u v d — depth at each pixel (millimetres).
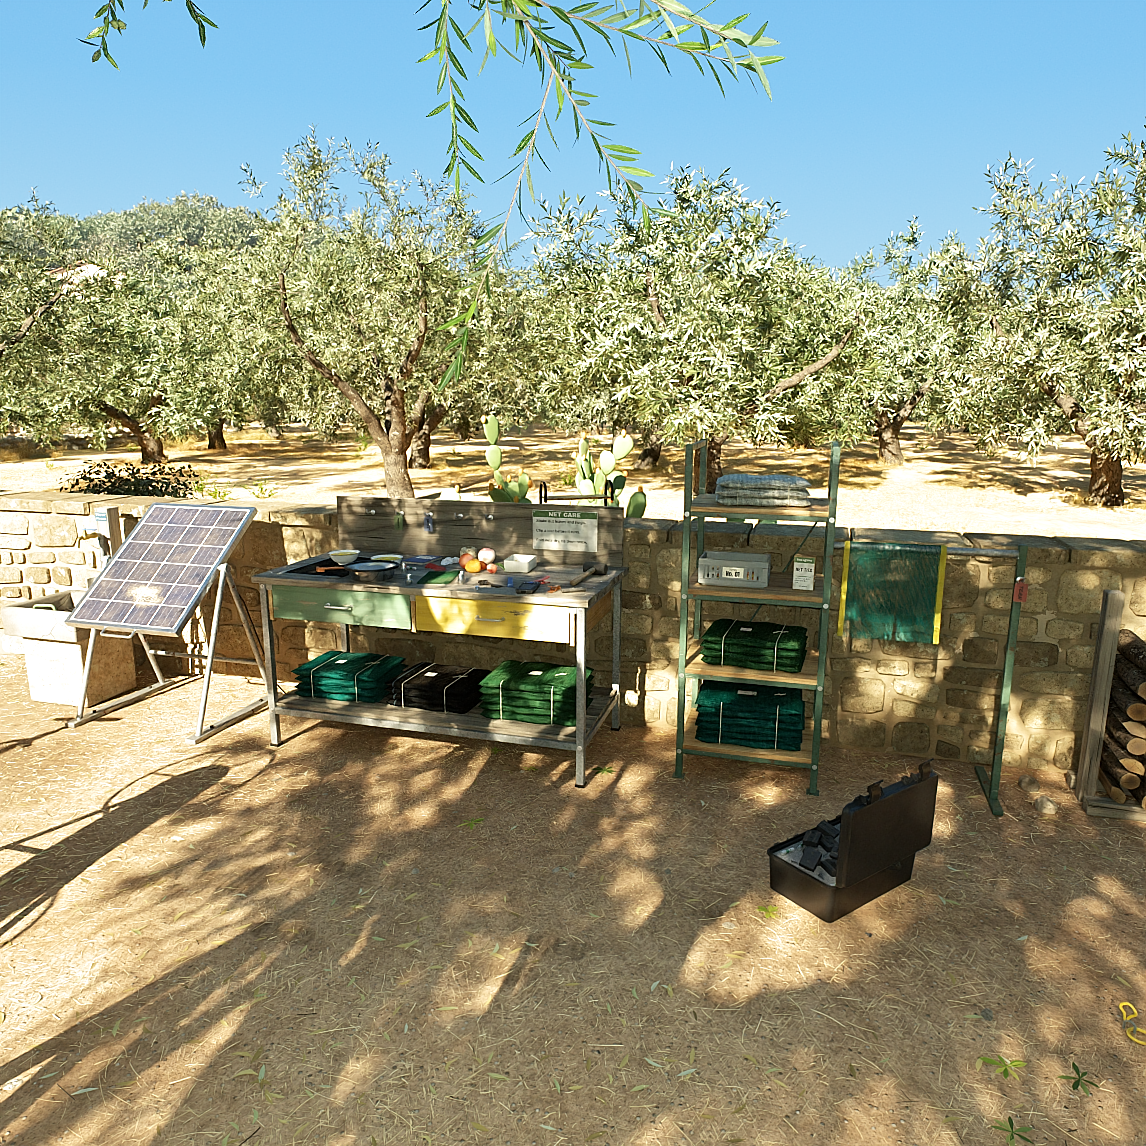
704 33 856
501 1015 2342
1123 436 11518
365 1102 2051
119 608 4231
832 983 2476
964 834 3323
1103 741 3705
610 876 3020
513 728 3782
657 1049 2221
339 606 3860
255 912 2804
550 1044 2238
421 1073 2140
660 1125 1989
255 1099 2058
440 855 3155
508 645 4533
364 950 2613
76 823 3381
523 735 3747
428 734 4281
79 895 2894
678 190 12329
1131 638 3508
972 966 2550
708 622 4174
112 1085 2099
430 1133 1966
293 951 2608
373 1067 2159
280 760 3973
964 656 3874
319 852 3174
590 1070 2151
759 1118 2009
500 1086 2101
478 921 2759
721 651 3716
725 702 3739
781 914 2803
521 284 12478
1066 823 3407
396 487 12963
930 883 2984
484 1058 2190
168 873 3029
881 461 21085
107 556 4505
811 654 3902
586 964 2552
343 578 3899
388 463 12881
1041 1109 2039
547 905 2847
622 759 3997
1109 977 2502
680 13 883
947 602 3839
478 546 4376
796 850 2952
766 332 11671
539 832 3324
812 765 3624
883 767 3915
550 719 3809
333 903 2854
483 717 3911
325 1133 1964
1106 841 3273
